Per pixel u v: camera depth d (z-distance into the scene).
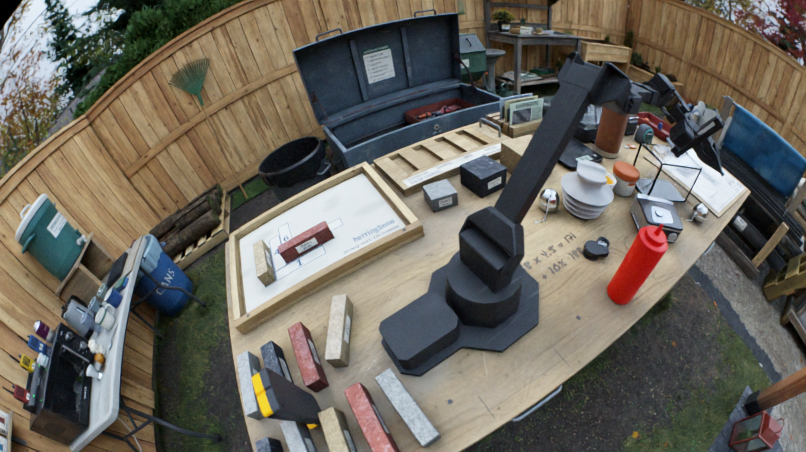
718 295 1.300
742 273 1.346
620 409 1.126
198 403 1.396
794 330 1.021
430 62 1.803
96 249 0.952
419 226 0.600
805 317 0.856
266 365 0.470
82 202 1.038
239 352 0.539
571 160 0.703
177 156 1.953
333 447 0.388
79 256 0.778
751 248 1.389
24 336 0.434
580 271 0.533
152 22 1.039
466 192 0.691
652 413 1.080
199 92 1.598
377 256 0.605
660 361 1.196
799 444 0.655
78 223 0.999
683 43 2.029
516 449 1.125
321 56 1.409
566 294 0.512
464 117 1.638
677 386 1.111
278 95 2.138
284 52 1.813
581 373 1.244
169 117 1.615
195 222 1.990
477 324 0.486
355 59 1.529
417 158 0.762
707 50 1.744
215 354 1.560
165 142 1.754
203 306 1.777
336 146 1.596
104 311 0.787
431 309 0.468
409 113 1.996
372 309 0.548
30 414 0.364
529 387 0.437
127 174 1.664
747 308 1.211
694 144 0.370
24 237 0.393
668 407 1.072
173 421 1.345
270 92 2.068
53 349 0.500
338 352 0.466
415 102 1.947
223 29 1.299
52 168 0.645
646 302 0.478
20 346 0.397
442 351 0.478
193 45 1.245
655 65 2.727
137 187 1.847
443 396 0.449
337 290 0.583
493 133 0.802
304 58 1.363
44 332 0.477
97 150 1.186
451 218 0.647
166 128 1.672
